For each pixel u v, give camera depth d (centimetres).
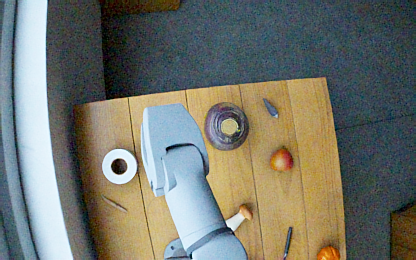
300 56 171.6
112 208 64.8
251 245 71.9
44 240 42.6
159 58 151.0
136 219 65.9
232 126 61.2
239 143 63.4
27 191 42.8
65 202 53.8
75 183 63.7
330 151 79.9
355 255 170.3
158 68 150.5
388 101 187.9
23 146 43.3
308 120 79.0
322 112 80.4
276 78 166.1
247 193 72.9
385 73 189.9
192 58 155.3
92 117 65.6
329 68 176.3
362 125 179.2
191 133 37.5
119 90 144.7
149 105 69.1
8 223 37.2
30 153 43.5
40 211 43.0
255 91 75.9
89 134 65.1
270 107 74.3
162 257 66.4
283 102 77.5
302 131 78.2
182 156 35.4
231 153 72.8
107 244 63.6
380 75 188.2
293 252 74.6
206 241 29.3
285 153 69.9
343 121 175.3
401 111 191.0
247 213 66.8
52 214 43.5
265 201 73.8
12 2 42.8
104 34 141.1
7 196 37.7
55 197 44.0
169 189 34.5
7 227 37.1
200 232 30.0
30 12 45.2
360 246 171.8
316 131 79.3
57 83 59.4
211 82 156.5
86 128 65.1
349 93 178.6
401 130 189.3
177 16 155.4
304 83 79.7
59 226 43.6
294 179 76.4
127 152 61.2
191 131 37.6
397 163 185.6
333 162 79.9
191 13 157.5
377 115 183.6
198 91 72.3
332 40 179.5
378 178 179.5
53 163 44.6
